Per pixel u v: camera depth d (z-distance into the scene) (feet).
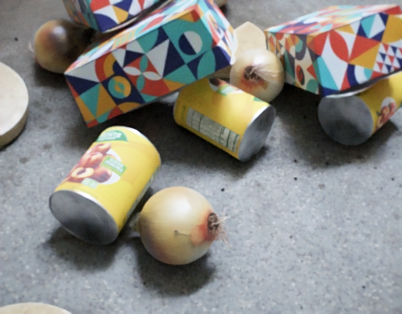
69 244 1.639
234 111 1.843
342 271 1.632
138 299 1.510
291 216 1.788
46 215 1.719
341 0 3.078
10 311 1.360
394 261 1.674
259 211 1.795
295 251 1.678
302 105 2.272
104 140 1.669
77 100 1.877
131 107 1.858
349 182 1.932
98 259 1.604
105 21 1.931
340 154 2.046
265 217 1.777
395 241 1.736
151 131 2.074
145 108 2.182
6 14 2.690
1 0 2.799
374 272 1.637
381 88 1.994
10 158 1.907
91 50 1.978
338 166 1.993
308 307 1.528
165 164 1.938
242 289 1.559
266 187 1.884
